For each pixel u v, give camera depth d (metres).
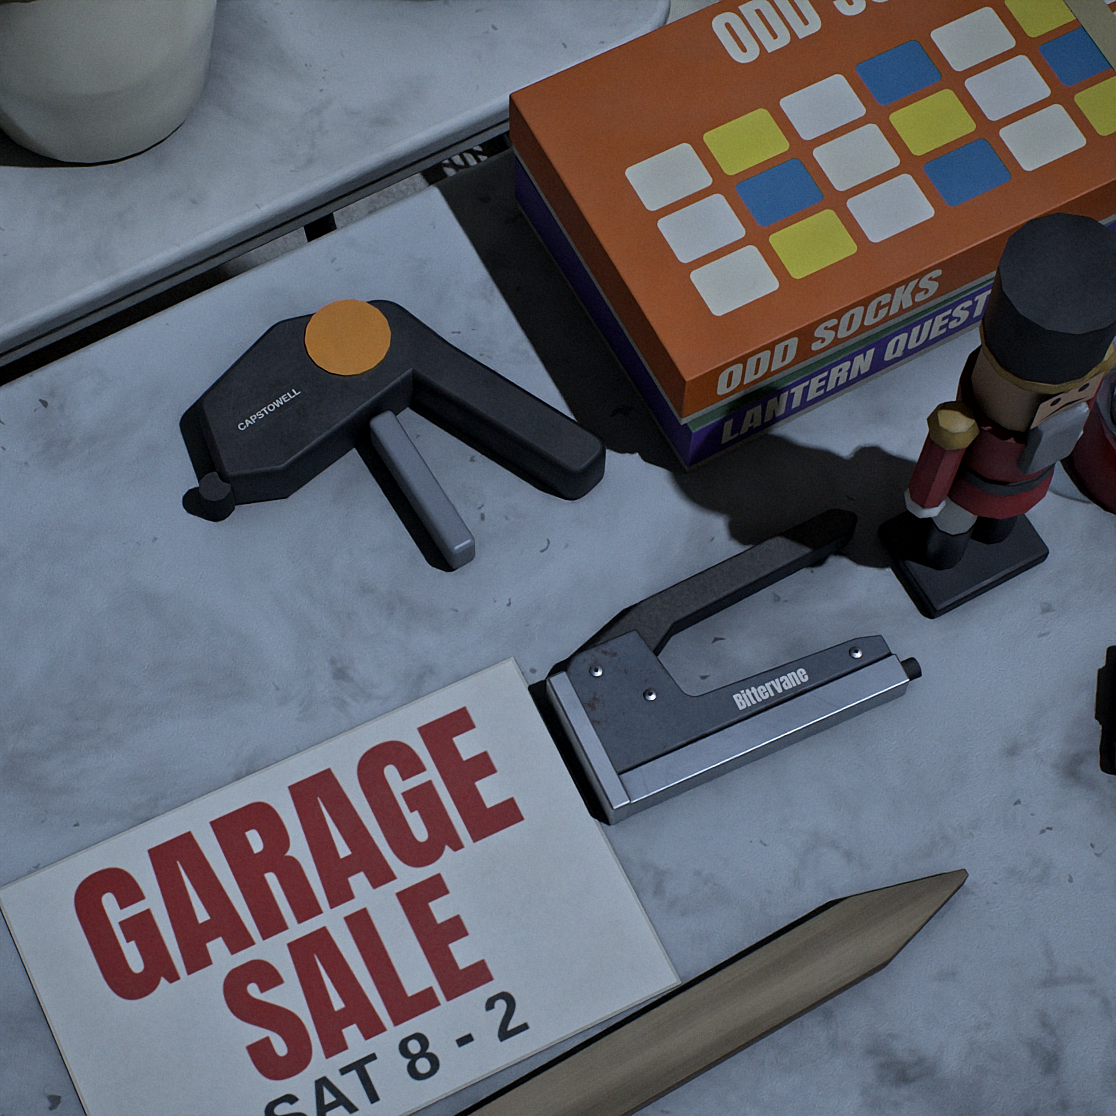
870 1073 1.285
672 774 1.321
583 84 1.387
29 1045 1.288
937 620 1.383
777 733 1.331
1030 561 1.383
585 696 1.336
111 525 1.402
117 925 1.311
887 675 1.345
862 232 1.351
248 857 1.326
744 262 1.344
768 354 1.337
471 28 1.533
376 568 1.393
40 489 1.411
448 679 1.368
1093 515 1.408
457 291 1.461
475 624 1.380
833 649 1.349
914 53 1.396
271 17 1.535
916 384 1.439
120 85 1.404
